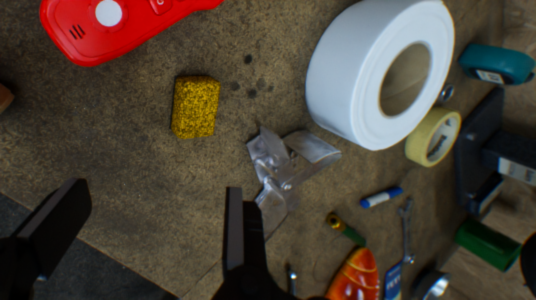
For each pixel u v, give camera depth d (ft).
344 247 1.503
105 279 4.699
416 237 1.922
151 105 0.745
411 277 2.156
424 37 0.867
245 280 0.247
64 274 4.320
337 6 0.917
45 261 0.347
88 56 0.498
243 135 0.923
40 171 0.676
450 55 0.972
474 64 1.308
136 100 0.723
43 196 0.699
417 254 2.044
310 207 1.235
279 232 1.194
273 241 1.197
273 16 0.821
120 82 0.689
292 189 0.873
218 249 1.057
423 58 0.944
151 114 0.754
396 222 1.693
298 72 0.938
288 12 0.840
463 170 1.761
